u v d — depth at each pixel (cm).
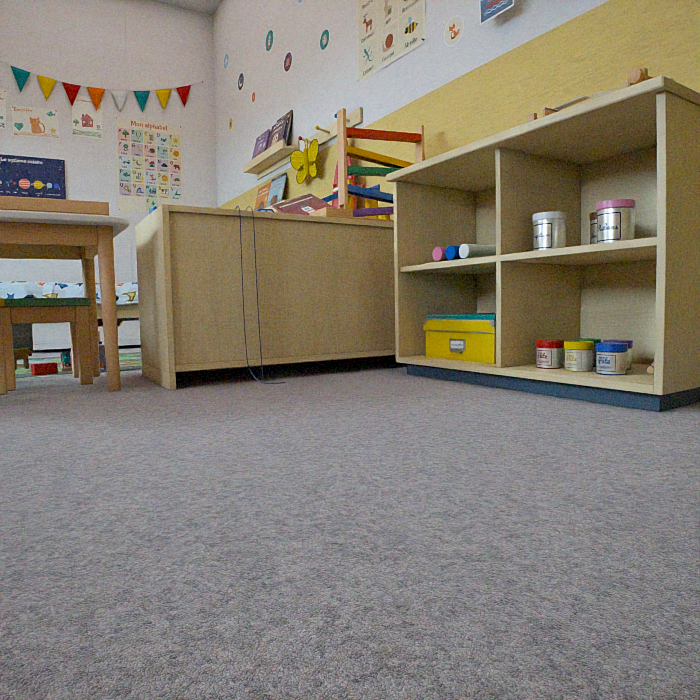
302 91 292.5
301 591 40.5
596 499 58.0
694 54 122.1
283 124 307.1
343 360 219.2
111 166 382.7
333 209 173.8
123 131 385.1
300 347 168.6
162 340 151.1
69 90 362.3
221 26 398.0
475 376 146.5
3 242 130.5
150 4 388.3
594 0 142.9
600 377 113.5
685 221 101.1
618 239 113.6
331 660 32.2
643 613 35.9
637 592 38.6
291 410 114.5
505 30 170.4
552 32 155.4
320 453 79.9
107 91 377.4
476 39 181.5
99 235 142.3
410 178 163.6
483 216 182.5
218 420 105.3
